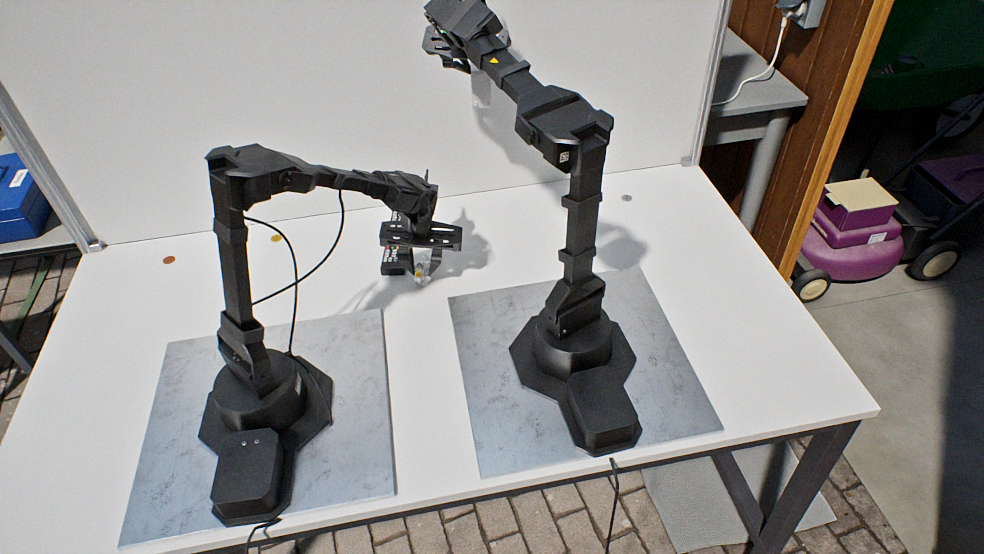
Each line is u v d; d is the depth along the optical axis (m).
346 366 1.111
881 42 2.760
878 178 2.756
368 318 1.192
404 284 1.271
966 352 2.058
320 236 1.390
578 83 1.350
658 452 0.982
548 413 1.027
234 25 1.141
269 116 1.267
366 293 1.256
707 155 2.347
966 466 1.770
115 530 0.920
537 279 1.269
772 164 1.852
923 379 1.987
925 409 1.908
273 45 1.177
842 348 2.086
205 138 1.272
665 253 1.312
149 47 1.138
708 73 1.376
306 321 1.192
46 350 1.176
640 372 1.080
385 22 1.188
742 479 1.533
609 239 1.350
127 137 1.240
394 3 1.169
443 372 1.108
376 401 1.055
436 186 1.216
